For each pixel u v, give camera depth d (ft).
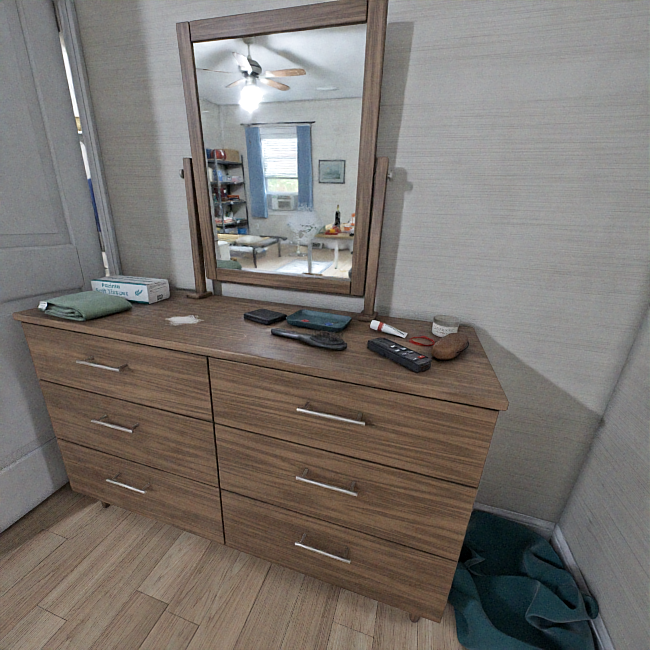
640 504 2.701
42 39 3.584
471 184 3.045
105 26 3.588
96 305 3.080
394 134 3.099
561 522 3.848
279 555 3.146
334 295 3.815
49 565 3.501
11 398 3.728
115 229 4.457
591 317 3.105
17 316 3.101
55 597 3.217
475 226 3.148
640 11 2.379
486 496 4.083
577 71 2.582
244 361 2.458
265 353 2.472
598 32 2.477
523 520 3.995
